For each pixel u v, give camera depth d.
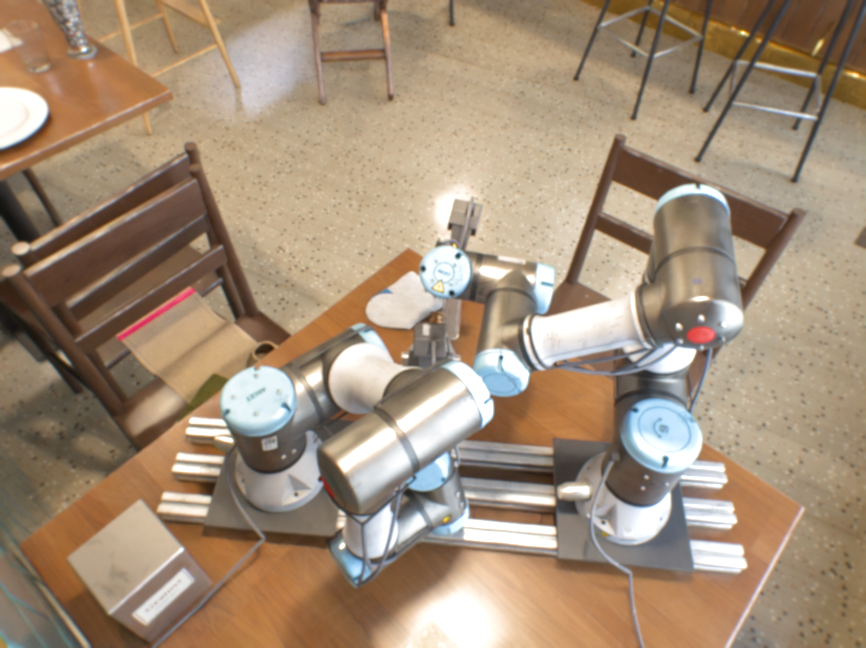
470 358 1.098
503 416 1.029
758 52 2.311
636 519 0.830
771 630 1.542
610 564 0.888
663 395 0.785
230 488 0.854
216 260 1.362
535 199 2.489
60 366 1.802
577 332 0.657
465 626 0.835
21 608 0.693
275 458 0.805
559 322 0.672
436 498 0.775
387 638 0.825
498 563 0.885
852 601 1.587
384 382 0.689
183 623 0.832
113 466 1.769
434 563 0.884
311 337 1.120
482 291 0.771
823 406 1.931
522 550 0.887
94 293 1.276
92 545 0.751
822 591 1.600
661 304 0.604
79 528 0.906
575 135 2.748
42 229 2.335
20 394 1.906
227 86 2.929
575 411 1.037
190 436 0.971
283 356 1.094
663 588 0.869
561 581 0.872
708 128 2.794
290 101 2.866
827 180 2.587
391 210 2.435
